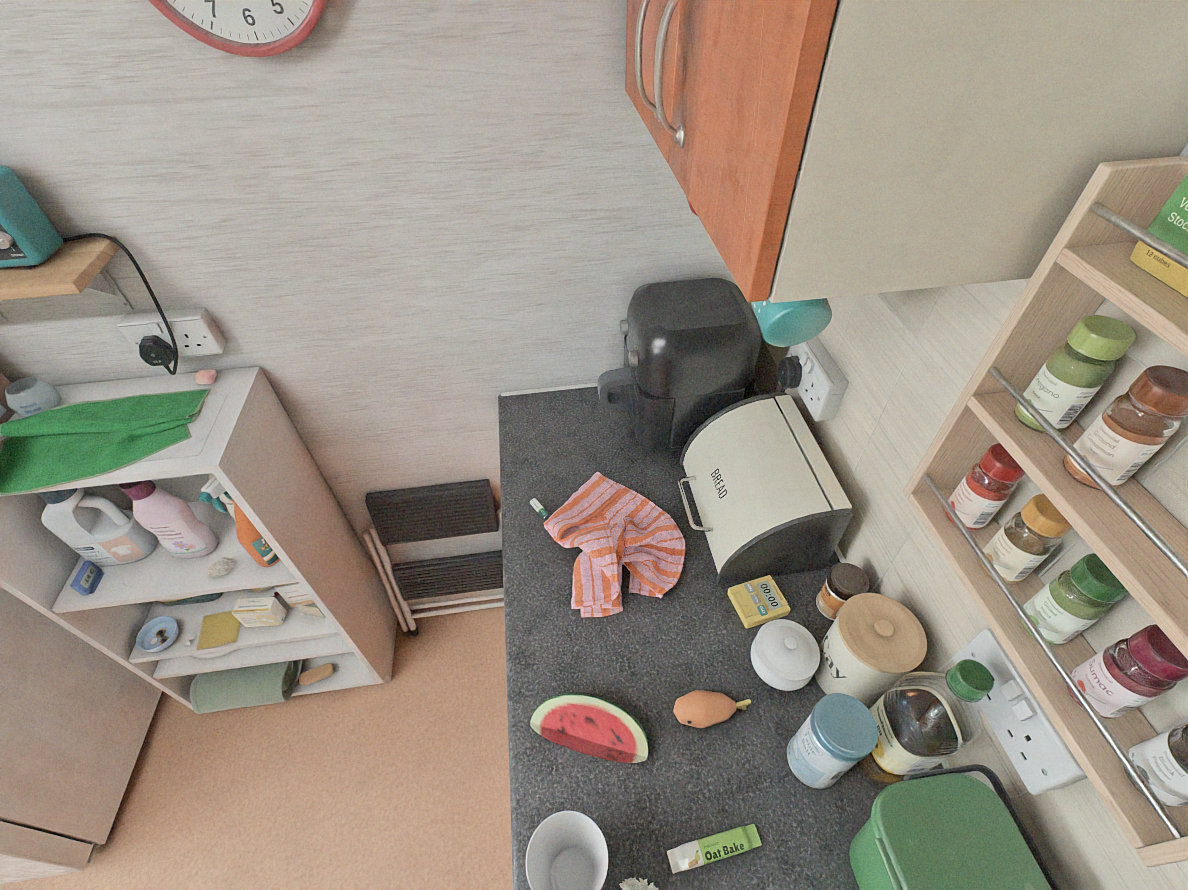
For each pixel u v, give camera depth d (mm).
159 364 1075
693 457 1095
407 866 1452
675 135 602
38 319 1041
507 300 1146
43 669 1348
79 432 1036
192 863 1465
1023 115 393
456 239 1041
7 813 1227
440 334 1182
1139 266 421
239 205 948
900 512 820
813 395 969
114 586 1260
